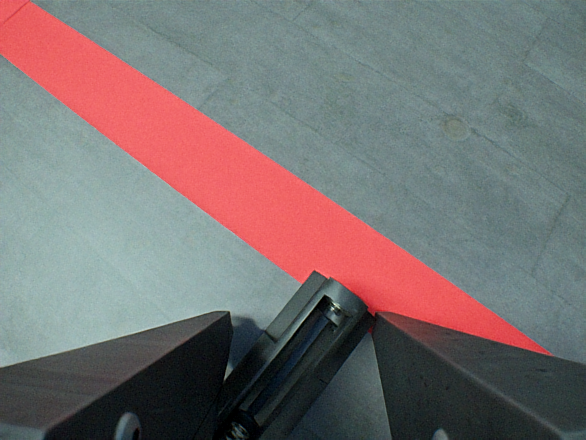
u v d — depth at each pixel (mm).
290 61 160
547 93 156
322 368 100
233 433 95
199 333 82
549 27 168
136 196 141
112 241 136
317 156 146
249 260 134
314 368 99
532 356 56
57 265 133
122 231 137
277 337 109
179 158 146
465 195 141
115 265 133
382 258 133
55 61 162
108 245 135
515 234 136
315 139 148
